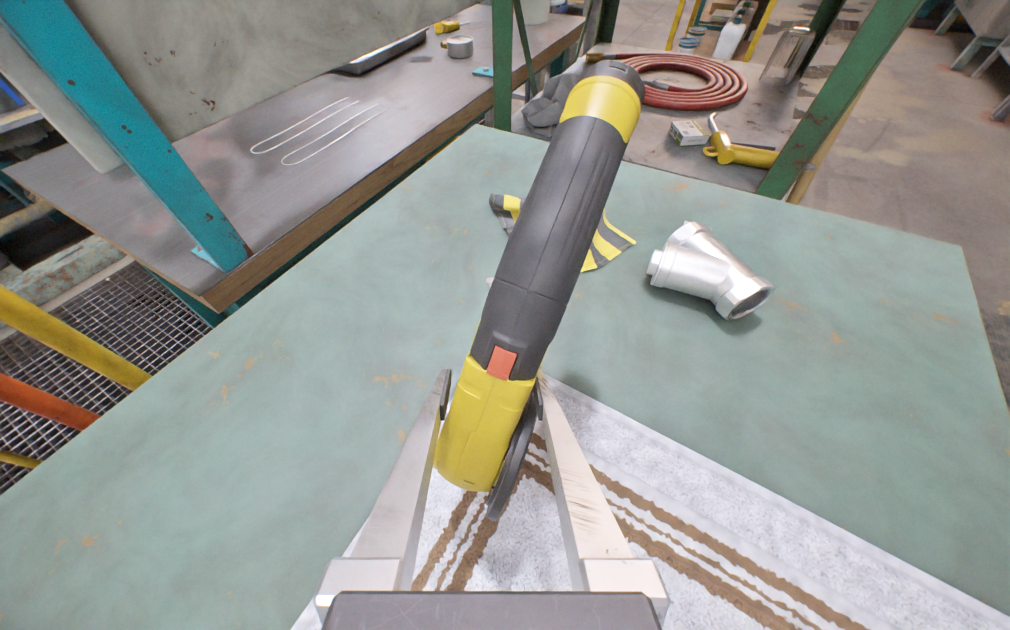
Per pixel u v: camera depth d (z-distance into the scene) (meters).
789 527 0.257
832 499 0.271
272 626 0.235
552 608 0.074
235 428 0.318
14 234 1.730
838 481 0.278
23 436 1.213
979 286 1.488
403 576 0.097
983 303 1.434
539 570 0.246
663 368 0.343
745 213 0.481
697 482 0.277
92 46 0.280
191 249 0.469
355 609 0.074
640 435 0.300
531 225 0.160
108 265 1.716
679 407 0.318
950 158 2.075
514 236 0.166
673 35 2.342
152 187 0.345
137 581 0.252
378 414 0.323
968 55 2.750
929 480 0.277
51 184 0.577
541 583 0.241
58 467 0.302
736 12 2.408
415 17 0.545
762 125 0.729
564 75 0.702
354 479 0.289
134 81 0.315
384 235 0.475
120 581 0.252
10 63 0.258
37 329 0.453
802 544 0.251
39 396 0.549
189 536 0.268
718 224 0.469
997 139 2.188
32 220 1.582
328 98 0.754
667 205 0.497
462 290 0.411
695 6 2.726
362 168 0.580
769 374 0.336
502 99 0.700
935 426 0.302
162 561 0.259
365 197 0.582
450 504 0.272
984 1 2.763
